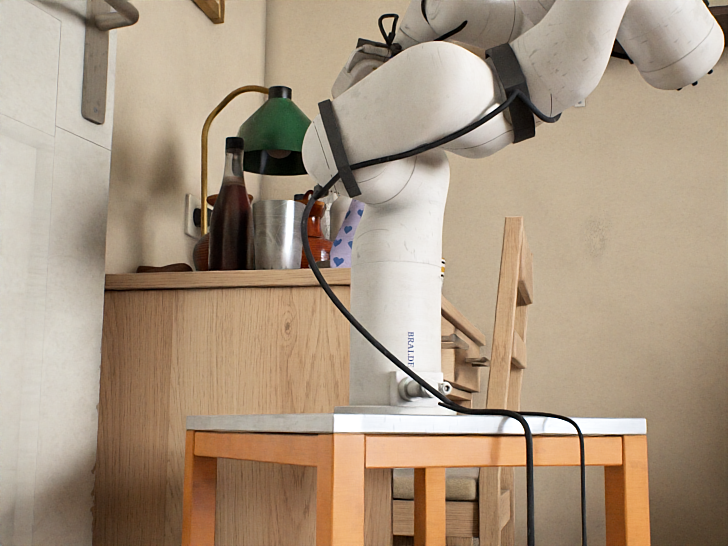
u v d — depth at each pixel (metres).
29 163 1.100
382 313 0.986
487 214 2.302
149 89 1.799
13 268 1.068
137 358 1.338
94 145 1.199
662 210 2.219
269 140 1.643
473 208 2.311
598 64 0.911
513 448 0.850
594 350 2.206
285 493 1.268
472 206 2.312
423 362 0.985
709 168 2.210
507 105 0.908
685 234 2.201
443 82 0.894
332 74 2.434
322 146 0.962
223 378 1.308
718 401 2.136
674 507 2.124
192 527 1.068
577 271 2.239
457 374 1.783
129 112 1.716
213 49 2.125
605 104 2.281
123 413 1.331
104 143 1.219
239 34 2.294
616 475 0.911
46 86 1.118
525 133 0.969
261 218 1.348
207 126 1.756
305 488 1.263
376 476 1.246
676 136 2.236
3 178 1.052
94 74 1.195
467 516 1.663
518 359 1.781
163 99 1.860
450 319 1.689
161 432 1.315
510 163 2.308
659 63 0.952
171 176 1.889
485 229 2.298
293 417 0.842
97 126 1.207
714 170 2.208
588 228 2.248
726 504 2.103
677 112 2.243
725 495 2.106
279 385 1.290
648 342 2.184
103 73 1.212
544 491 2.185
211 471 1.086
